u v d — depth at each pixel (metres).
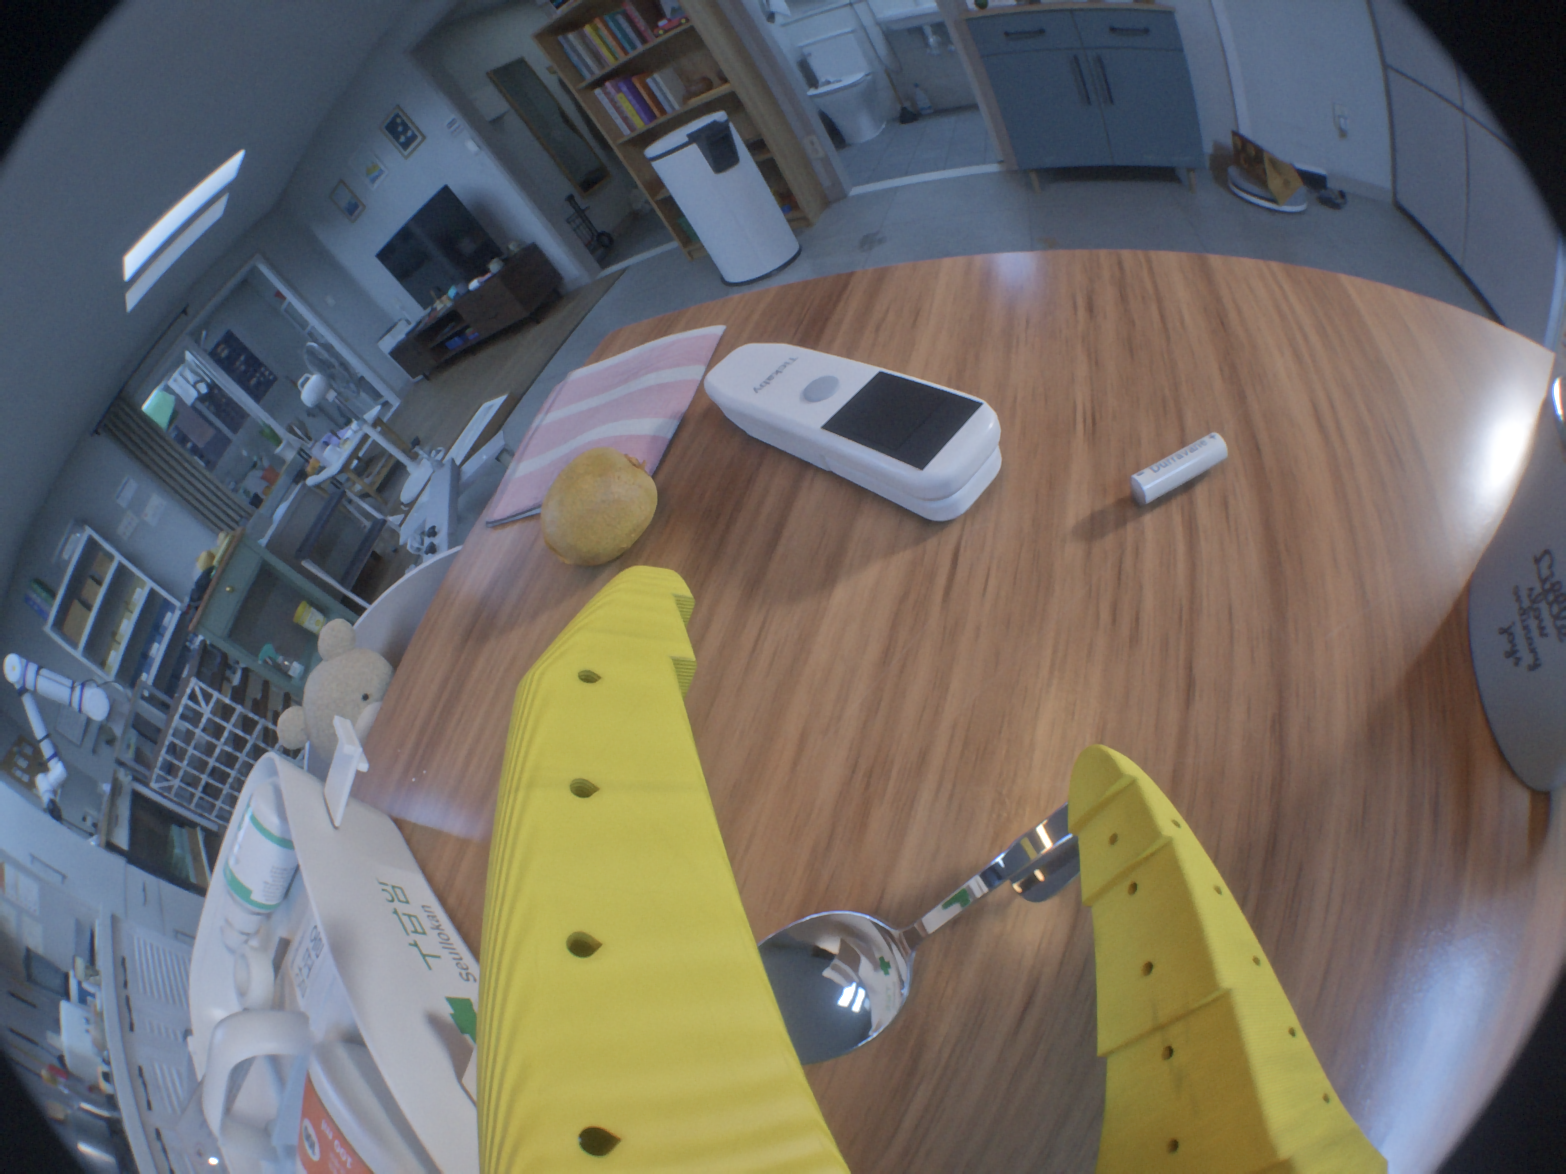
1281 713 0.113
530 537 0.322
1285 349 0.160
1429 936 0.050
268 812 0.188
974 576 0.184
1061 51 1.051
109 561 1.985
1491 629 0.061
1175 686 0.135
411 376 3.944
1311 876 0.087
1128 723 0.137
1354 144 0.727
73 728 1.764
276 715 1.705
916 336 0.263
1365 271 0.809
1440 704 0.078
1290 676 0.116
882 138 2.706
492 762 0.241
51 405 1.067
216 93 0.730
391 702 0.311
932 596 0.188
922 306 0.275
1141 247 1.272
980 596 0.180
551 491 0.249
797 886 0.157
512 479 0.360
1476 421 0.087
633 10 1.378
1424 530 0.099
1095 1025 0.100
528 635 0.274
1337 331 0.147
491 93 2.402
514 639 0.278
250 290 3.702
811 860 0.160
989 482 0.193
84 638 1.772
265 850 0.184
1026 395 0.213
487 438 2.445
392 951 0.146
